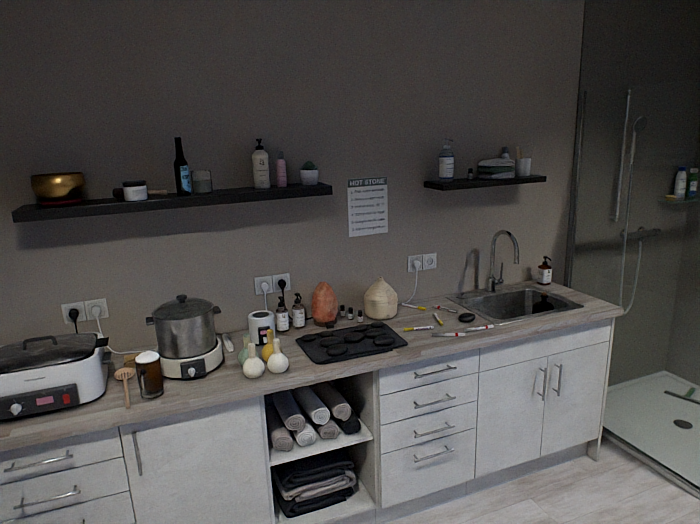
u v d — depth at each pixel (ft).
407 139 8.055
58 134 6.303
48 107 6.197
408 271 8.593
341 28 7.274
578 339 8.019
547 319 7.697
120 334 7.138
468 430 7.607
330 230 7.935
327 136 7.569
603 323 8.145
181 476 6.081
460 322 7.714
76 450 5.553
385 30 7.516
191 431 5.995
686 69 9.859
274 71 7.076
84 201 6.409
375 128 7.816
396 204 8.250
